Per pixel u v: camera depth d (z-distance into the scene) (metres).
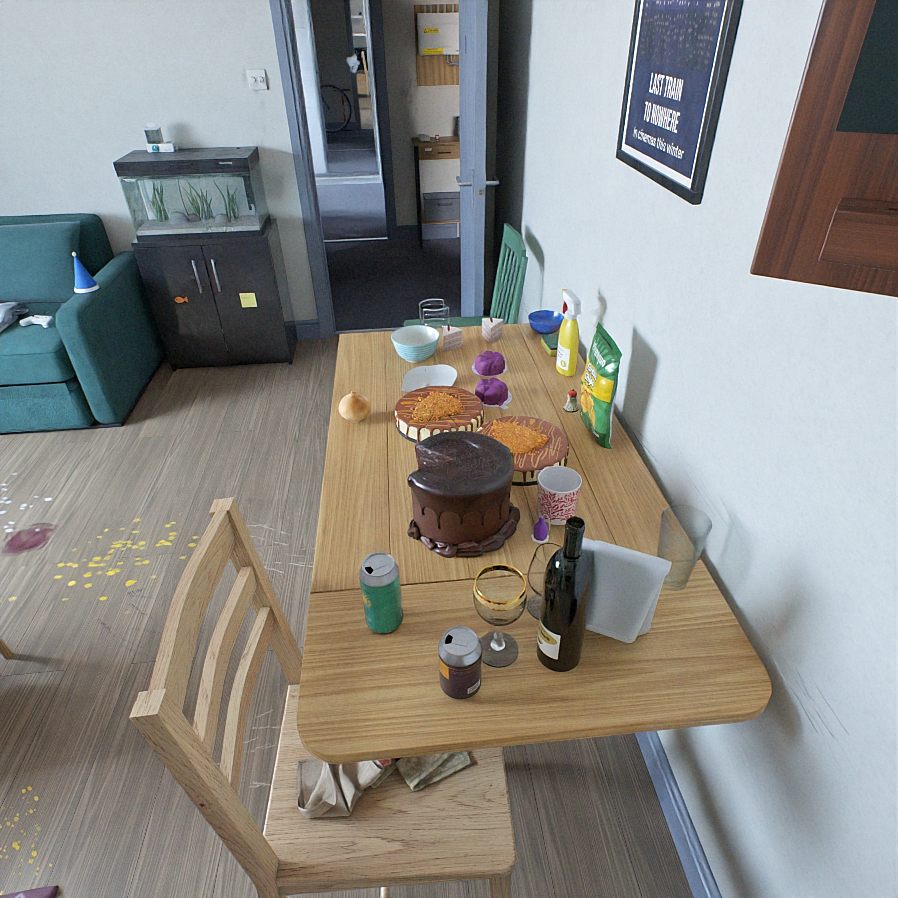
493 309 2.867
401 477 1.448
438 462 1.282
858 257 0.392
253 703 1.799
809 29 0.843
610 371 1.418
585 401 1.553
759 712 0.971
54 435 2.973
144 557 2.292
